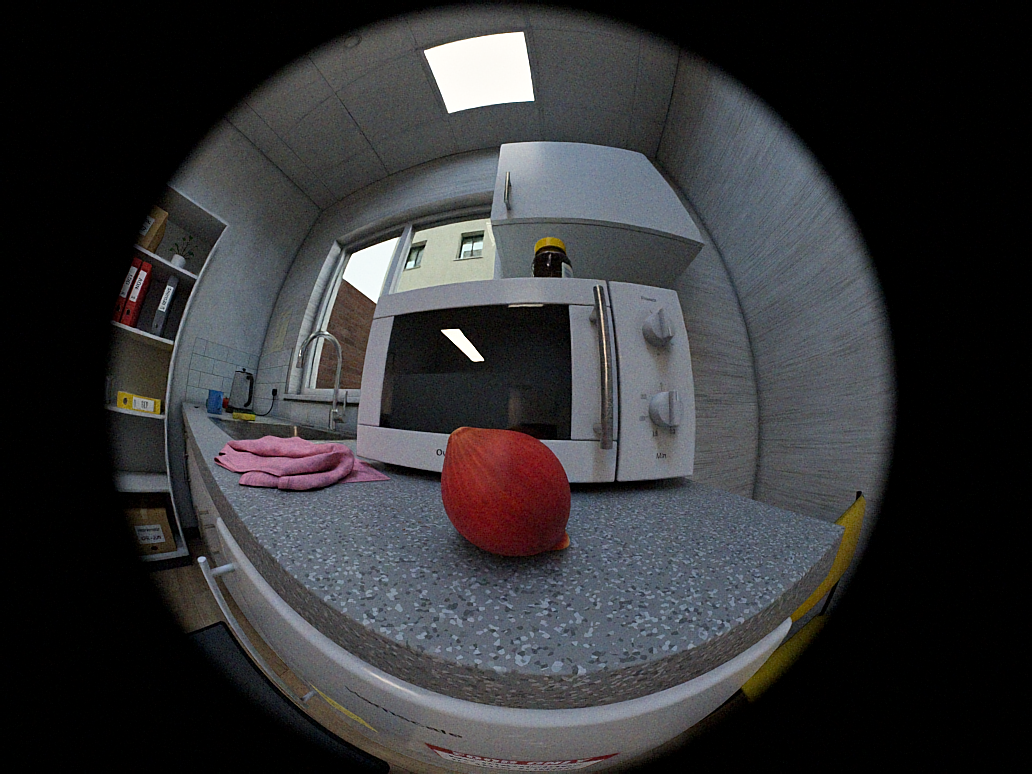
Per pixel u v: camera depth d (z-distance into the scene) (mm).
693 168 466
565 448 232
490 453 100
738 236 428
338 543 87
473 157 931
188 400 417
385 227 1029
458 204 925
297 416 838
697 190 541
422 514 155
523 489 90
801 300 215
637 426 221
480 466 96
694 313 605
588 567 90
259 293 905
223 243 425
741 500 118
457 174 910
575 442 231
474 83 383
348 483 193
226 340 702
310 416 817
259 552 53
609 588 70
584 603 63
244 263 680
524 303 262
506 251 555
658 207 375
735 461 507
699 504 143
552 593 72
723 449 527
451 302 279
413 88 351
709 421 554
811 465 196
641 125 500
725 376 556
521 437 113
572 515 167
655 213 374
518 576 87
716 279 595
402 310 291
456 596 69
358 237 1061
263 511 81
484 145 918
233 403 561
